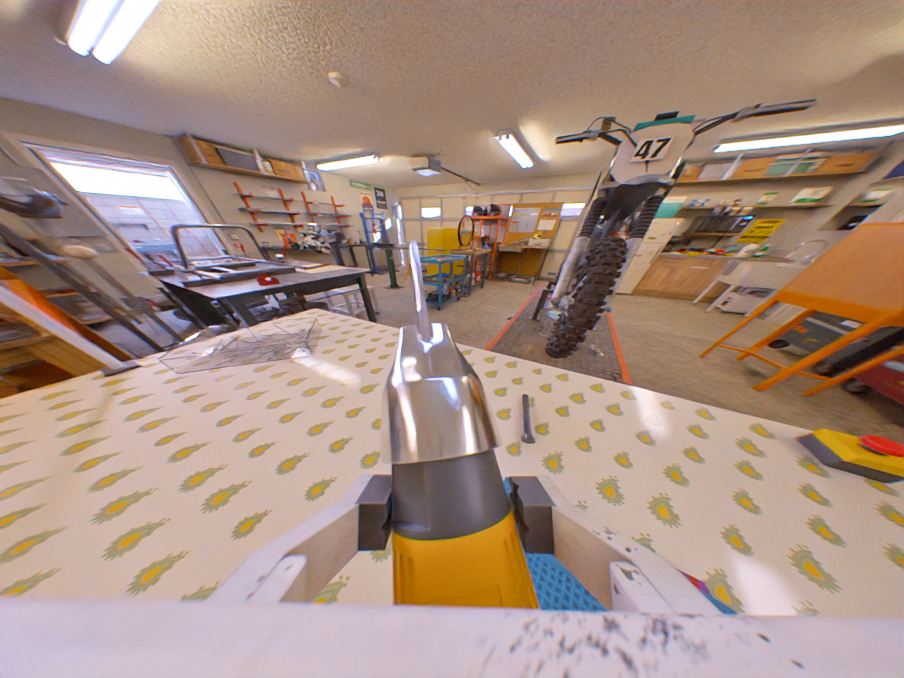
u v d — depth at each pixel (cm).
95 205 342.8
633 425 43.8
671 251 337.5
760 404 140.1
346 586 23.5
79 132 196.3
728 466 36.3
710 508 30.7
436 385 7.6
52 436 39.4
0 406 45.6
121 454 36.5
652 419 45.2
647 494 32.2
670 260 326.4
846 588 23.9
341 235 201.8
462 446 6.5
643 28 102.5
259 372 57.7
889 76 129.8
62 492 31.2
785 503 31.4
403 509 6.4
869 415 133.0
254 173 284.1
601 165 312.0
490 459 7.1
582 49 114.7
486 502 6.0
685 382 159.7
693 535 27.9
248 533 27.4
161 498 30.7
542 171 348.5
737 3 90.5
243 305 106.9
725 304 304.3
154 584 23.4
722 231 298.3
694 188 309.7
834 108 163.3
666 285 349.8
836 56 116.2
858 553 26.6
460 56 120.9
